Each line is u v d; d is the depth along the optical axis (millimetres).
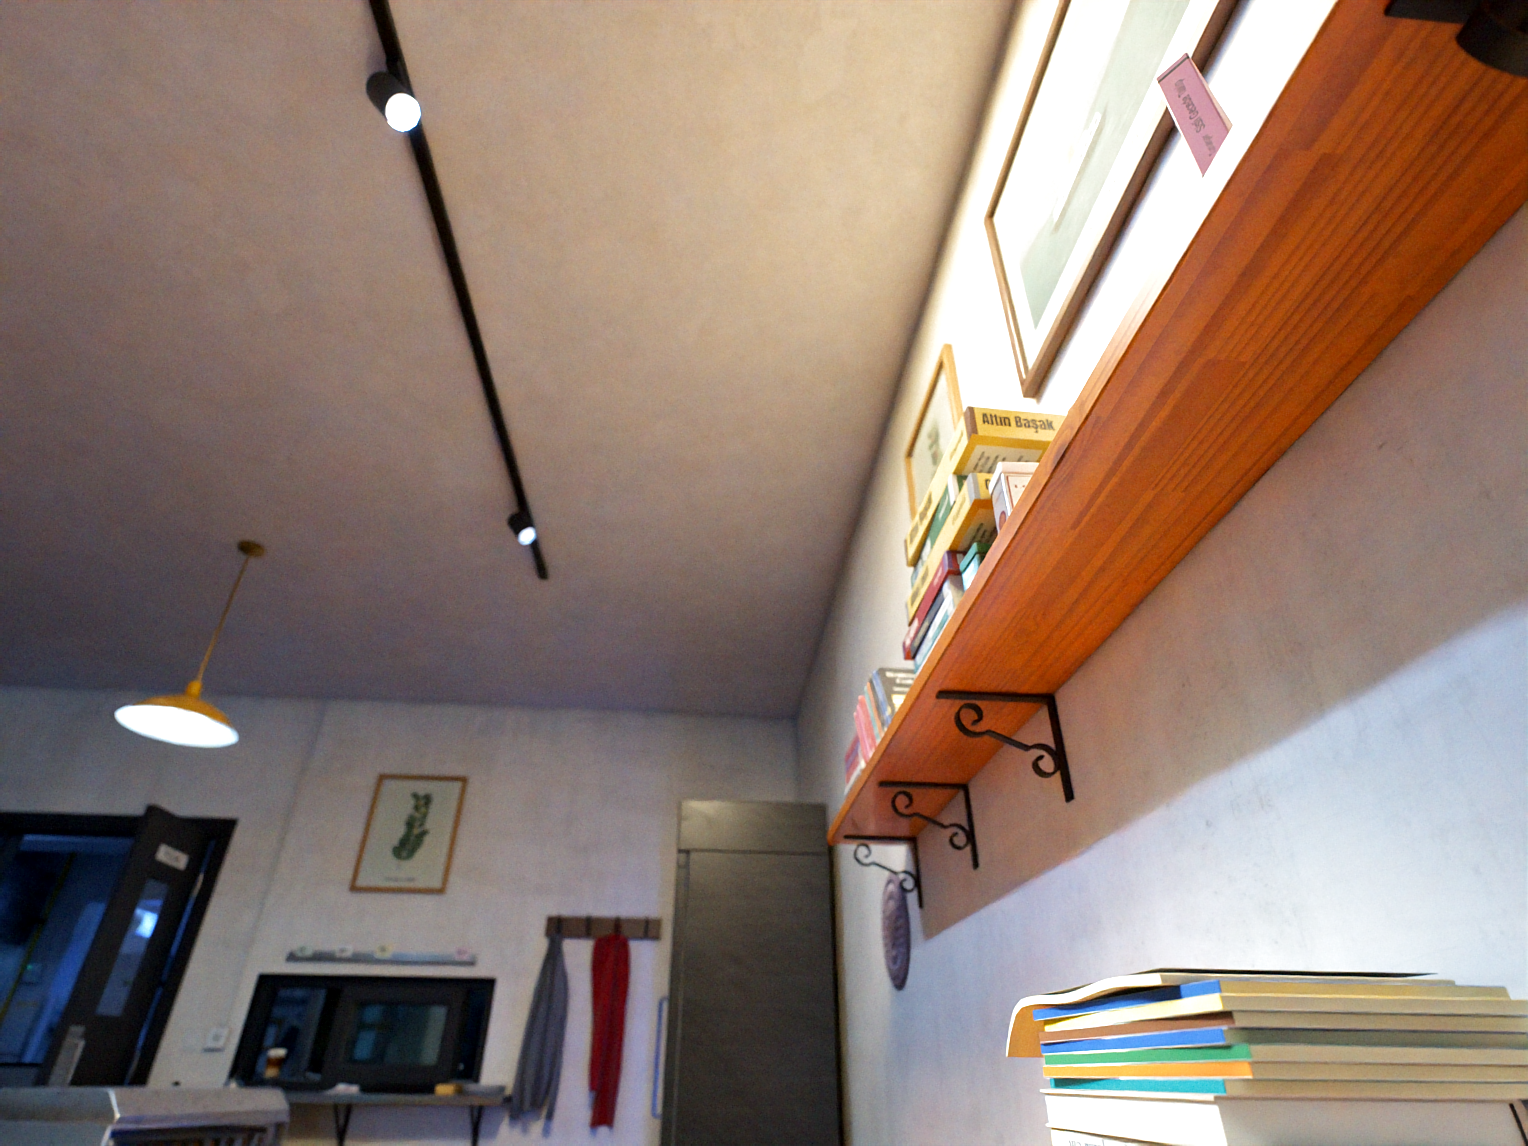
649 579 3428
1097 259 1149
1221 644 854
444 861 4141
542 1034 3636
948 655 1142
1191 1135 506
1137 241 1067
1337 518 703
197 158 1865
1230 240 575
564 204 1955
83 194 1945
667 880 4191
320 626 3819
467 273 2126
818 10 1594
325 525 3113
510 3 1589
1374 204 550
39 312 2250
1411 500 629
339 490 2925
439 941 3955
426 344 2334
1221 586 858
